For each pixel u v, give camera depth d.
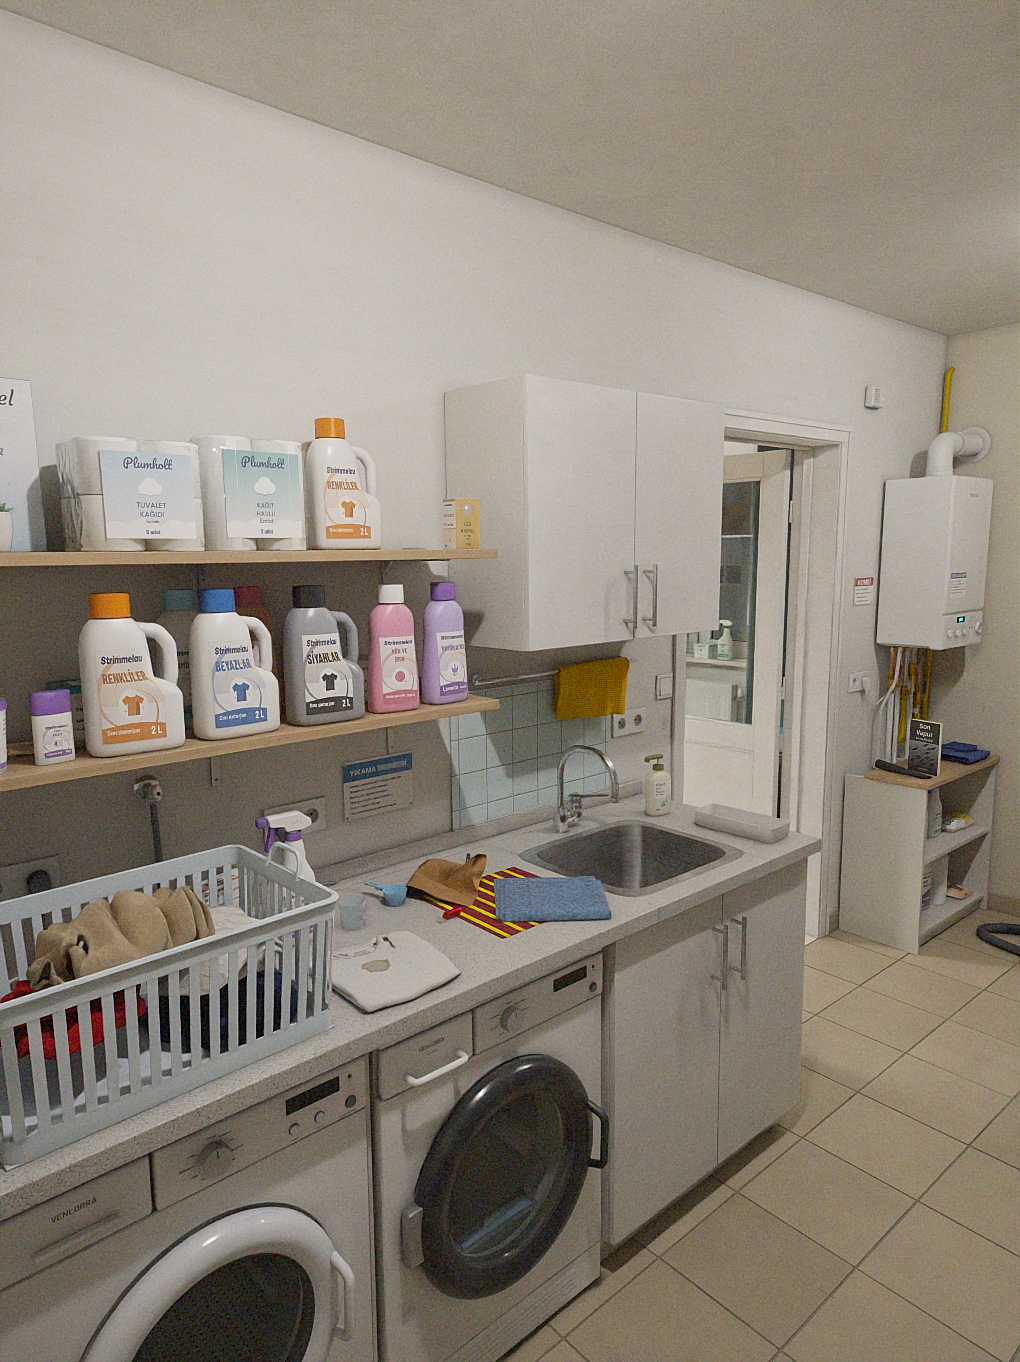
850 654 3.870
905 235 2.774
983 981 3.563
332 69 1.781
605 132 2.053
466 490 2.273
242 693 1.727
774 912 2.443
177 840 1.960
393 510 2.237
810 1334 1.998
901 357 3.870
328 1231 1.598
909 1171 2.500
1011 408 3.962
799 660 3.847
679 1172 2.266
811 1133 2.654
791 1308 2.063
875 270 3.116
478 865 2.187
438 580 2.354
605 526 2.296
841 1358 1.942
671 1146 2.231
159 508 1.604
